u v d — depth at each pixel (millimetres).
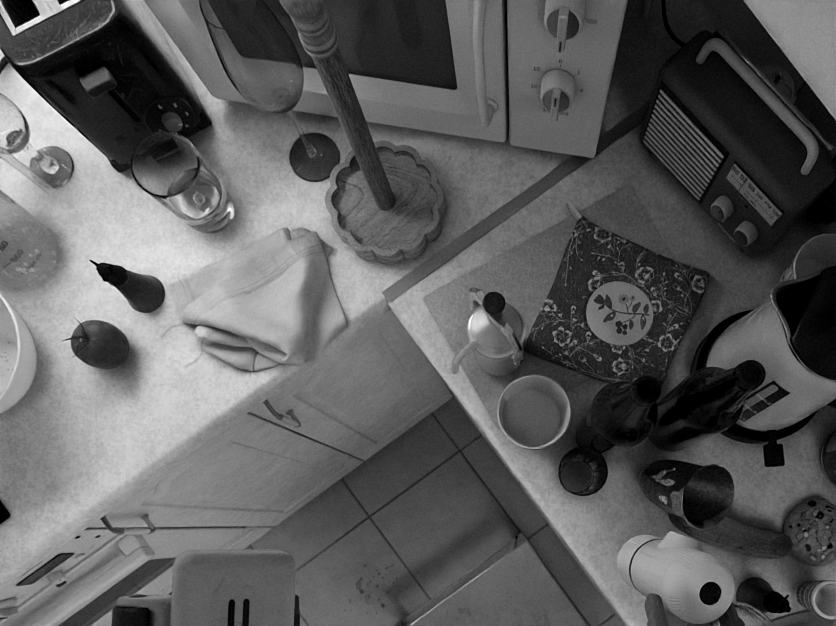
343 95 544
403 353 1026
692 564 460
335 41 491
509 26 570
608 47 577
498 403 691
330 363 878
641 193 768
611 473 754
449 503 1649
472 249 762
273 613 344
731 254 767
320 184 761
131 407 748
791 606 752
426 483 1650
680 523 717
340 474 1449
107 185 757
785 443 759
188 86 713
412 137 765
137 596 338
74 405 747
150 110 687
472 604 775
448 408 1658
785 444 759
